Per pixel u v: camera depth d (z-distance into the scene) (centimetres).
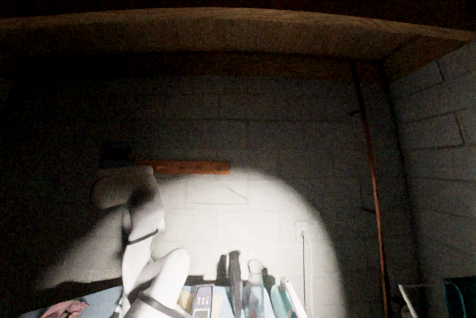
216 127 71.0
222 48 78.0
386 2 43.3
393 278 59.5
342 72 79.3
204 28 65.1
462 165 48.9
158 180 65.9
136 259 24.3
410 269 60.2
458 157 50.0
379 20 41.9
